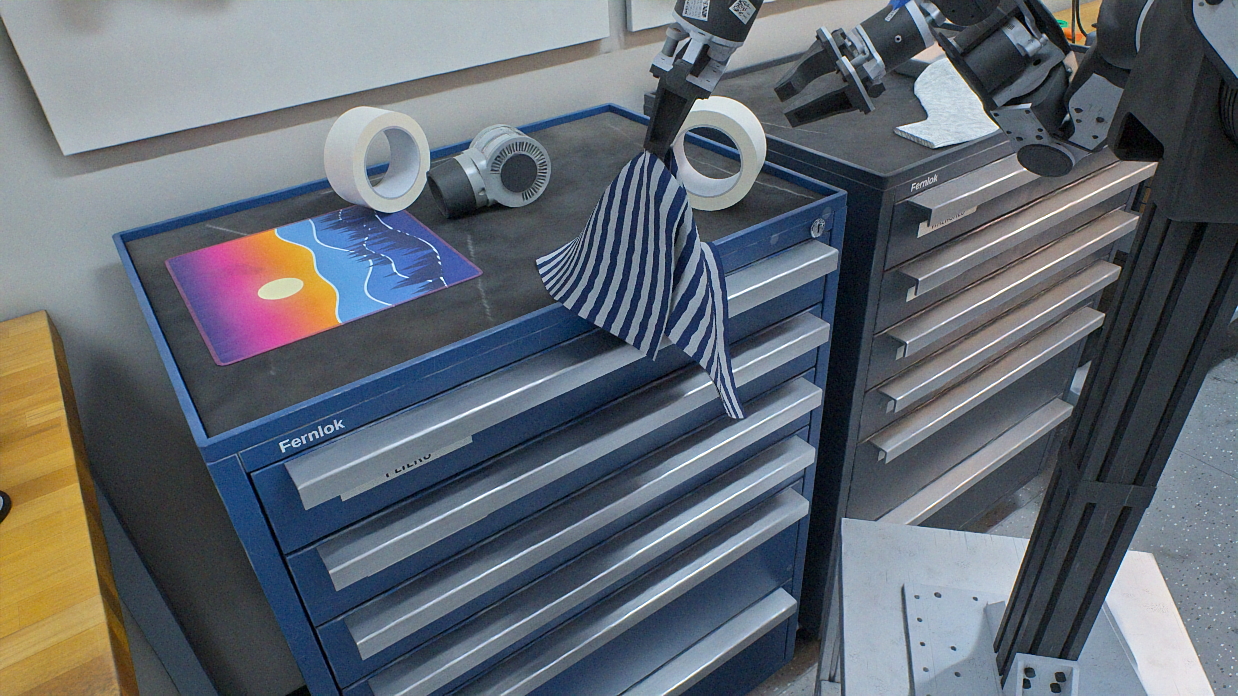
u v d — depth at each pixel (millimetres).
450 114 1077
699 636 1116
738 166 976
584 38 1125
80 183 865
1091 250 1237
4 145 812
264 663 1306
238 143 940
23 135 818
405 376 638
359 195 865
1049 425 1476
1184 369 646
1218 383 2091
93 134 837
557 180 969
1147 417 667
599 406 793
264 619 1267
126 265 814
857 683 925
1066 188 1170
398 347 677
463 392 672
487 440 720
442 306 730
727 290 790
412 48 991
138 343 973
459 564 758
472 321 706
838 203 868
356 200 883
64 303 907
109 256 913
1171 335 623
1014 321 1221
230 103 900
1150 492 706
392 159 941
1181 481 1807
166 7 826
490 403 659
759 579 1146
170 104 866
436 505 694
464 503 694
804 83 852
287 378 647
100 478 980
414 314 721
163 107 864
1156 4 569
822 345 973
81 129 829
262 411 612
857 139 1031
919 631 967
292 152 980
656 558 966
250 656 1283
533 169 893
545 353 714
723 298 774
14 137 814
